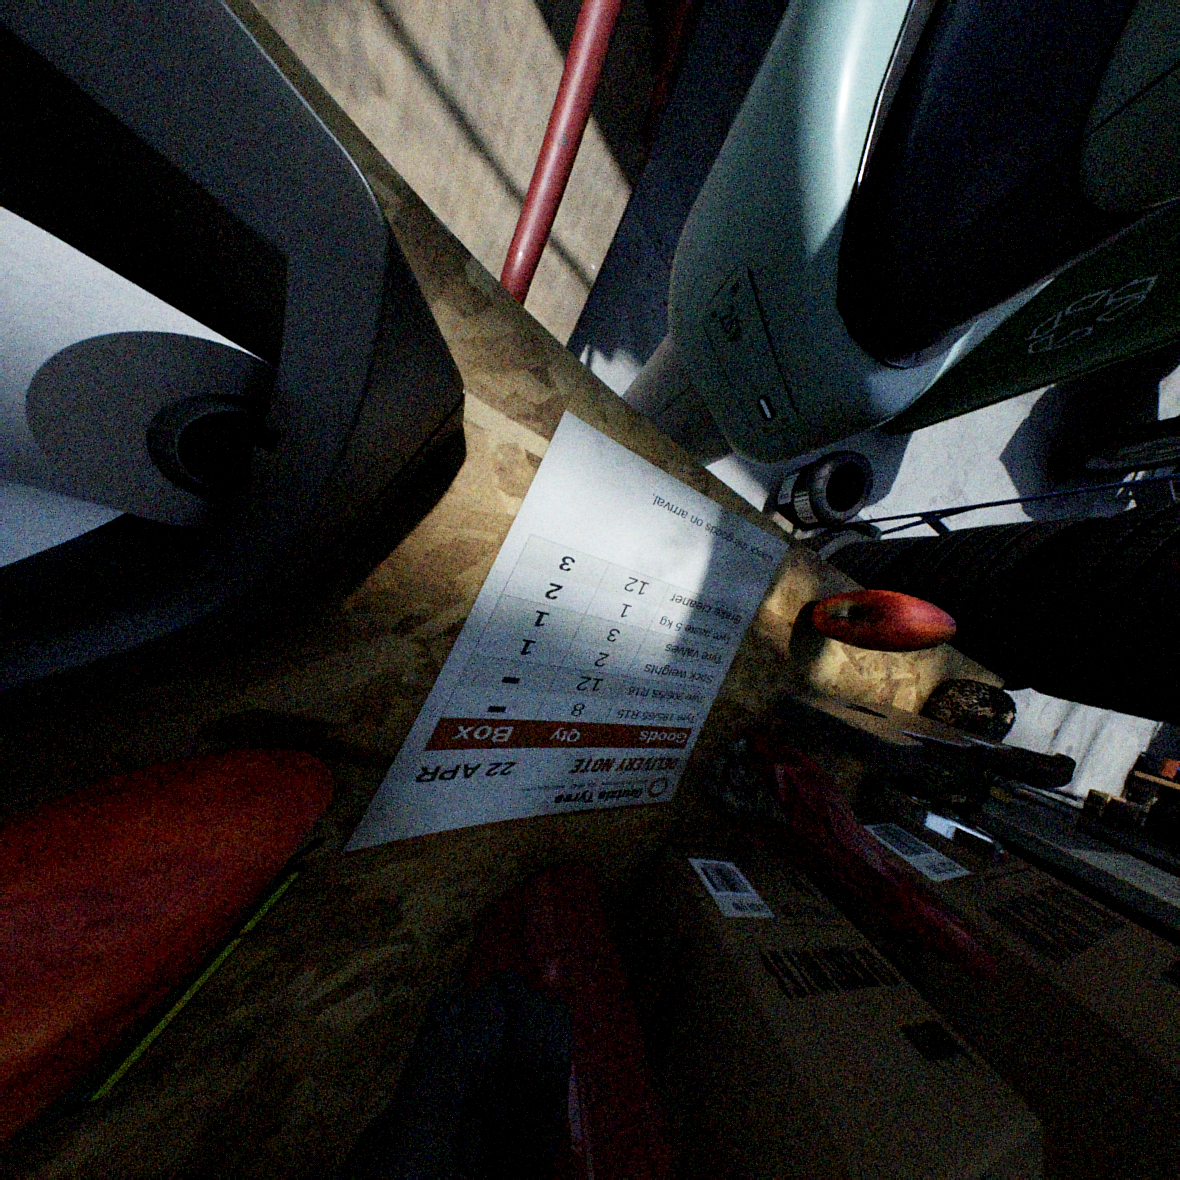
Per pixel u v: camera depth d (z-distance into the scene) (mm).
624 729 182
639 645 174
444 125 536
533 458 129
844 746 214
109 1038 67
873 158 144
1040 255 148
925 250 147
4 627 61
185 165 52
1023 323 1121
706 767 226
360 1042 150
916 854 303
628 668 174
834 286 158
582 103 244
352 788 126
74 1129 120
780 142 144
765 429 220
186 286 70
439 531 119
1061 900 323
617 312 860
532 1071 87
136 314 51
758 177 151
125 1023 68
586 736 170
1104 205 137
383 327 61
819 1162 139
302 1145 149
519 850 167
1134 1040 219
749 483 1210
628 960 201
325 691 114
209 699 103
